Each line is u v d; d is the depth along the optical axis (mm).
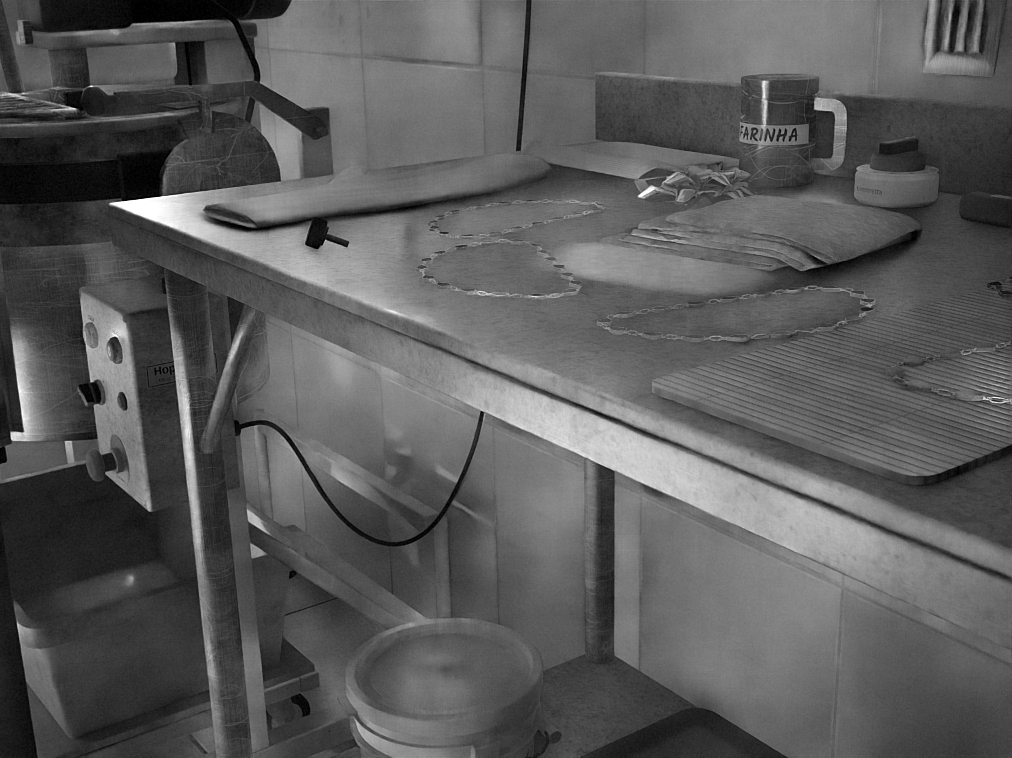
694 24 1415
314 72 2144
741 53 1368
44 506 2072
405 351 815
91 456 1495
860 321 755
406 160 1962
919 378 655
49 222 1556
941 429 585
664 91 1435
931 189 1105
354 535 2372
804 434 583
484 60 1747
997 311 770
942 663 1310
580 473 1756
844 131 1192
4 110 1564
